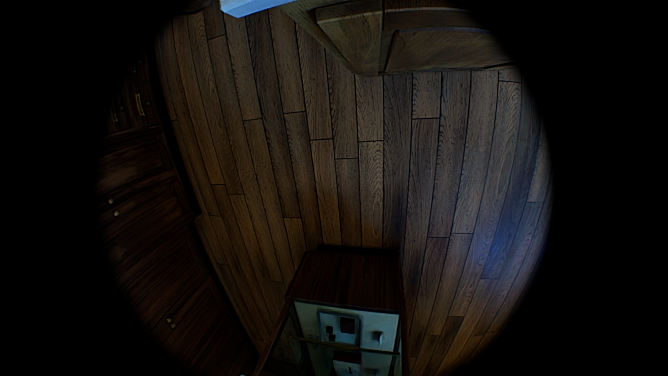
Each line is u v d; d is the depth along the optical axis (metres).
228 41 1.012
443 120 0.937
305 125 1.111
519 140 0.873
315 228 1.387
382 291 1.004
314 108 1.062
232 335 2.008
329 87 1.002
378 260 1.208
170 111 1.282
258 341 2.351
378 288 1.024
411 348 1.718
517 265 1.136
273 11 0.905
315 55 0.954
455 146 0.970
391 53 0.415
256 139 1.216
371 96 0.974
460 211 1.097
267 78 1.052
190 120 1.273
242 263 1.740
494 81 0.807
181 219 1.385
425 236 1.213
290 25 0.918
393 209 1.191
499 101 0.834
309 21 0.243
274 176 1.294
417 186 1.101
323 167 1.188
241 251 1.675
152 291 1.230
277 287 1.760
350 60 0.449
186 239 1.550
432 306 1.437
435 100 0.911
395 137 1.026
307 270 1.196
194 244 1.624
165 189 1.266
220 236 1.664
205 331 1.659
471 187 1.029
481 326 1.421
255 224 1.506
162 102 1.240
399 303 0.926
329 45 0.370
